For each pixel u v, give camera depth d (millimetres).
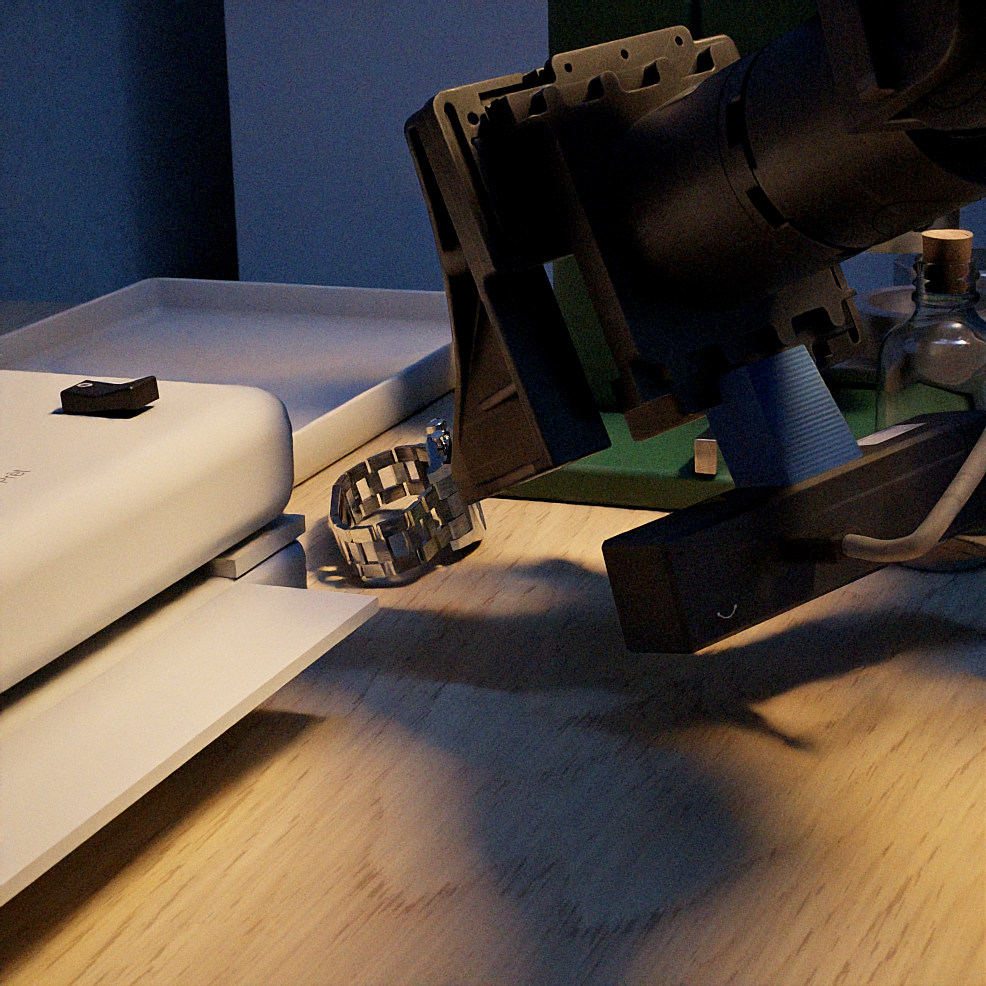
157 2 1340
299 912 523
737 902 522
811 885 529
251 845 557
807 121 562
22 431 616
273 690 566
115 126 1308
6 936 515
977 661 661
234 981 493
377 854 550
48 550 546
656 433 732
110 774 511
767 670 658
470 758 603
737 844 550
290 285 1093
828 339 676
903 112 524
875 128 525
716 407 641
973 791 576
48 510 553
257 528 650
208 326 1092
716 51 657
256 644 587
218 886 536
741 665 662
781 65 572
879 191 560
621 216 623
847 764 594
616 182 625
